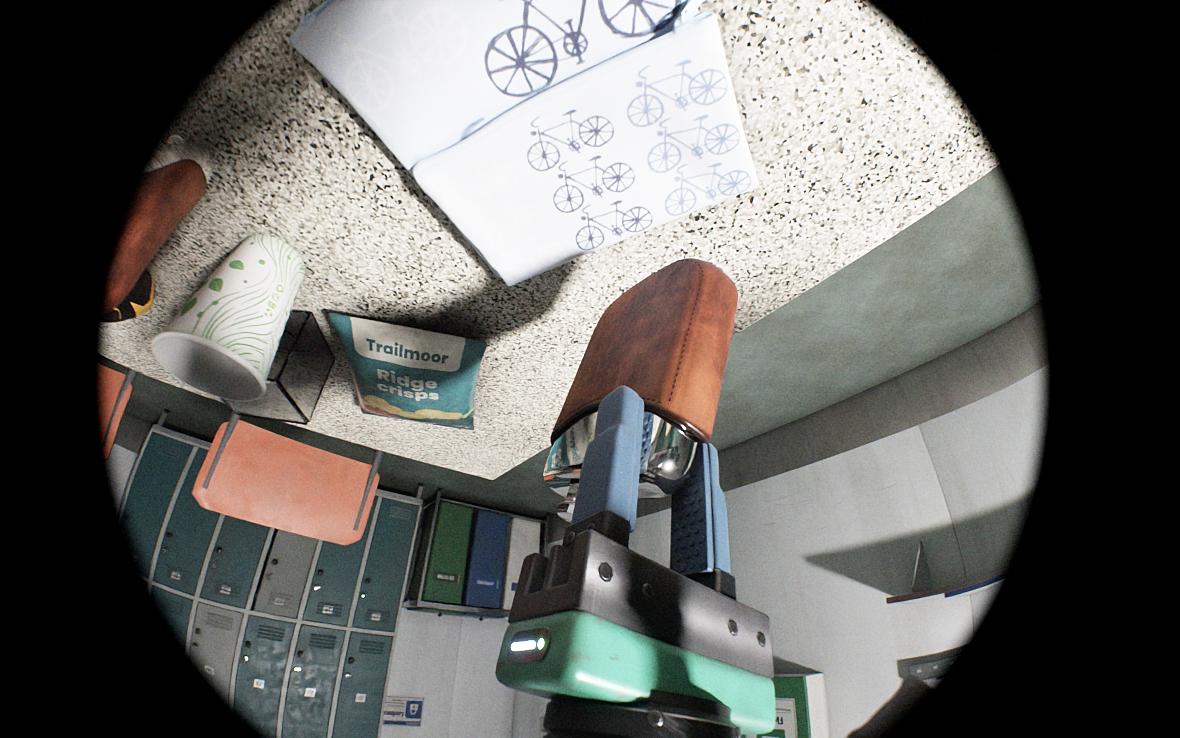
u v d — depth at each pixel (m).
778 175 0.243
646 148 0.222
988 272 1.162
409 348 0.358
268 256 0.282
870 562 1.515
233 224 0.282
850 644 1.453
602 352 0.224
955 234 1.065
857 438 1.737
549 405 0.493
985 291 1.232
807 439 1.939
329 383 0.470
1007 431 1.246
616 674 0.086
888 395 1.681
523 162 0.231
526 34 0.182
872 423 1.702
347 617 2.381
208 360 0.281
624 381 0.186
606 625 0.092
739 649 0.112
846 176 0.238
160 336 0.220
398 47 0.181
